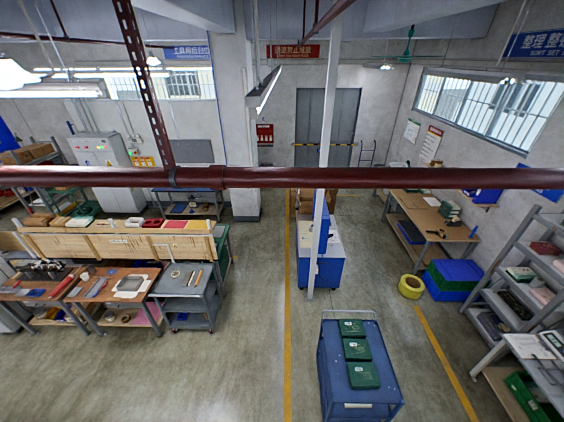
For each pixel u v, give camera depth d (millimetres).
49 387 2526
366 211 5349
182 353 2808
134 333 3015
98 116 4389
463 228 3536
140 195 5218
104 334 3001
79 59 5336
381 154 6425
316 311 3259
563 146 2339
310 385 2526
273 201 5745
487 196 3032
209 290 2984
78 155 4447
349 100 5818
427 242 3386
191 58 5272
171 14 1790
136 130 4520
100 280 2748
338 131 6246
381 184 937
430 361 2717
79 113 4254
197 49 5175
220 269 3332
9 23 2786
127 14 678
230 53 3349
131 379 2584
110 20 3254
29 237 2847
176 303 2829
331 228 3636
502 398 2276
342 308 3295
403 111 5550
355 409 1961
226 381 2562
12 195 5712
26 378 2598
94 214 5081
